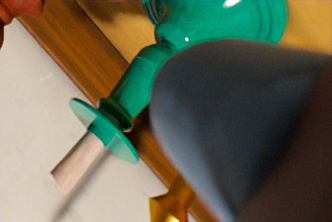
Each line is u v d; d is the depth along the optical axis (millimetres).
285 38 160
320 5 134
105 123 121
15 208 264
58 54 294
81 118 154
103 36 319
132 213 307
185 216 202
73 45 303
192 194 213
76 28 308
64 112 301
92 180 297
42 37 291
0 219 258
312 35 147
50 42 294
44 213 273
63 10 307
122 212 303
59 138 293
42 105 293
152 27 245
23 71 293
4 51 289
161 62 150
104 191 300
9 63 289
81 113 144
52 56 294
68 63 297
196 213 319
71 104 147
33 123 286
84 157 130
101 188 299
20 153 276
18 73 290
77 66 300
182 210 204
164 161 317
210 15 159
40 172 279
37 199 273
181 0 168
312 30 145
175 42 162
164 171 315
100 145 135
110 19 289
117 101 142
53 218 275
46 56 305
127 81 147
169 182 314
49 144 288
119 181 309
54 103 298
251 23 159
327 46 145
